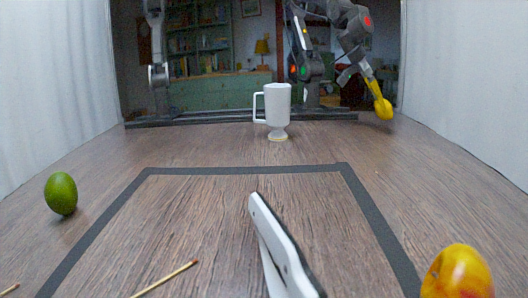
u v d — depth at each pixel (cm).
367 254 23.0
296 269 16.2
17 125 38.4
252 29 295.6
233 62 296.7
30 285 16.1
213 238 27.7
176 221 30.9
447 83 51.5
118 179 42.9
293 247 17.2
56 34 51.3
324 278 21.1
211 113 86.6
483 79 35.9
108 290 19.2
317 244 25.6
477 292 8.7
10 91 35.0
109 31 78.2
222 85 275.7
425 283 14.6
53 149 53.6
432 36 56.4
